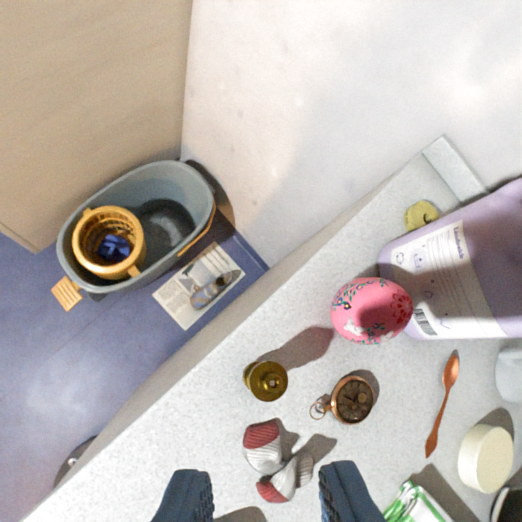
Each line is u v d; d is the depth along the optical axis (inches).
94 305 36.37
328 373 10.30
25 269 34.58
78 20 14.17
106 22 15.64
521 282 6.47
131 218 29.46
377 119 15.80
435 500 9.46
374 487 9.76
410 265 9.97
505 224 6.65
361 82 14.90
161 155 35.58
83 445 30.52
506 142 11.37
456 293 8.42
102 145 25.86
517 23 8.12
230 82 22.50
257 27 16.92
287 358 10.01
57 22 13.33
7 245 34.43
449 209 14.19
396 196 13.21
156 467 8.04
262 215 33.71
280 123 21.82
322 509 3.24
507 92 10.04
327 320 10.76
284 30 15.81
